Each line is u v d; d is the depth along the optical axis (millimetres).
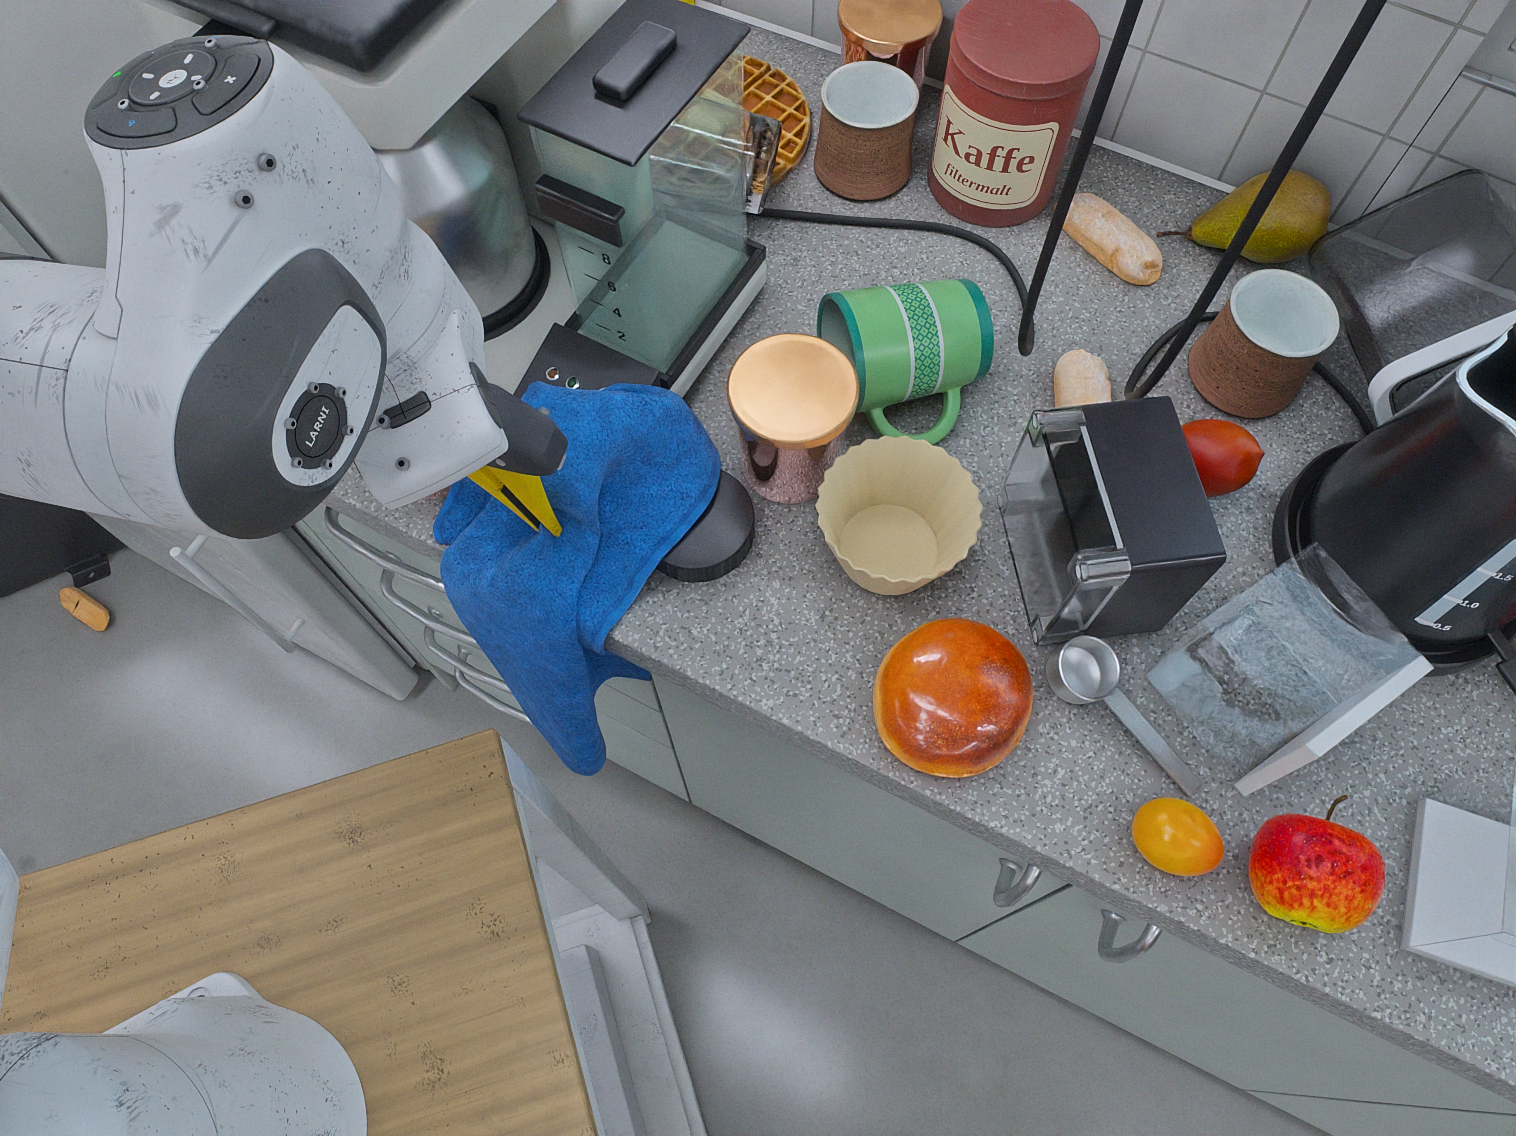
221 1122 440
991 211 845
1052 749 670
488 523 706
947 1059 1406
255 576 1198
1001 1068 1400
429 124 543
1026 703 643
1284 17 736
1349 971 609
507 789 640
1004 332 816
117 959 596
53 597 1717
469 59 546
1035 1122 1370
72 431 342
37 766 1591
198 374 334
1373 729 674
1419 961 610
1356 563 658
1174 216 868
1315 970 609
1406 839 642
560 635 713
